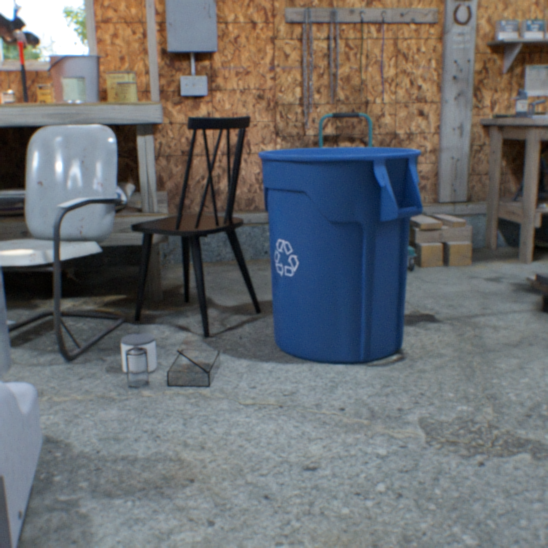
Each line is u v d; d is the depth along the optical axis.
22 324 2.980
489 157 4.538
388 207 2.282
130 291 3.565
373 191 2.290
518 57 4.415
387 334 2.486
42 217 2.933
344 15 4.157
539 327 2.837
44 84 3.707
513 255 4.283
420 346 2.633
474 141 4.496
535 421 1.974
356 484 1.655
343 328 2.417
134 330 2.902
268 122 4.251
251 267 4.083
